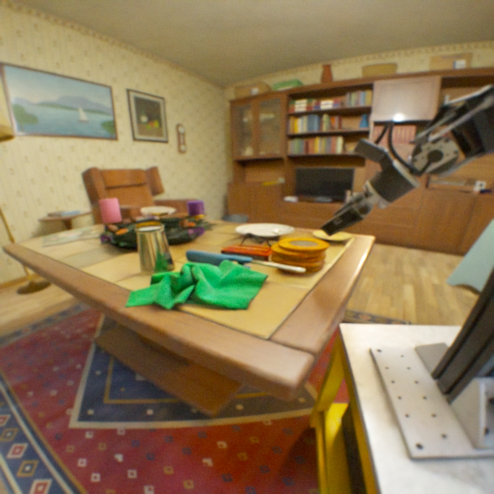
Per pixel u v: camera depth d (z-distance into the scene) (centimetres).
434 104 176.4
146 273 45.1
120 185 213.8
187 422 65.8
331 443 46.6
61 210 187.3
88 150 189.9
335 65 223.3
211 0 130.2
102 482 46.2
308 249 42.5
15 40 114.2
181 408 70.8
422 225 223.8
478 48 153.7
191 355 26.9
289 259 43.9
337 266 48.4
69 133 170.1
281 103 246.4
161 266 45.1
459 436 20.4
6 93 123.8
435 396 26.0
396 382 29.1
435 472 17.9
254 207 318.9
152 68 208.0
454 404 23.5
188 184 308.3
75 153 181.5
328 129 242.4
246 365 22.7
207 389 74.4
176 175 286.8
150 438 59.7
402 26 149.3
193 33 171.2
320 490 37.7
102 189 191.7
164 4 130.7
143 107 216.7
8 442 52.5
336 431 49.5
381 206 32.4
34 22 117.1
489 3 105.5
